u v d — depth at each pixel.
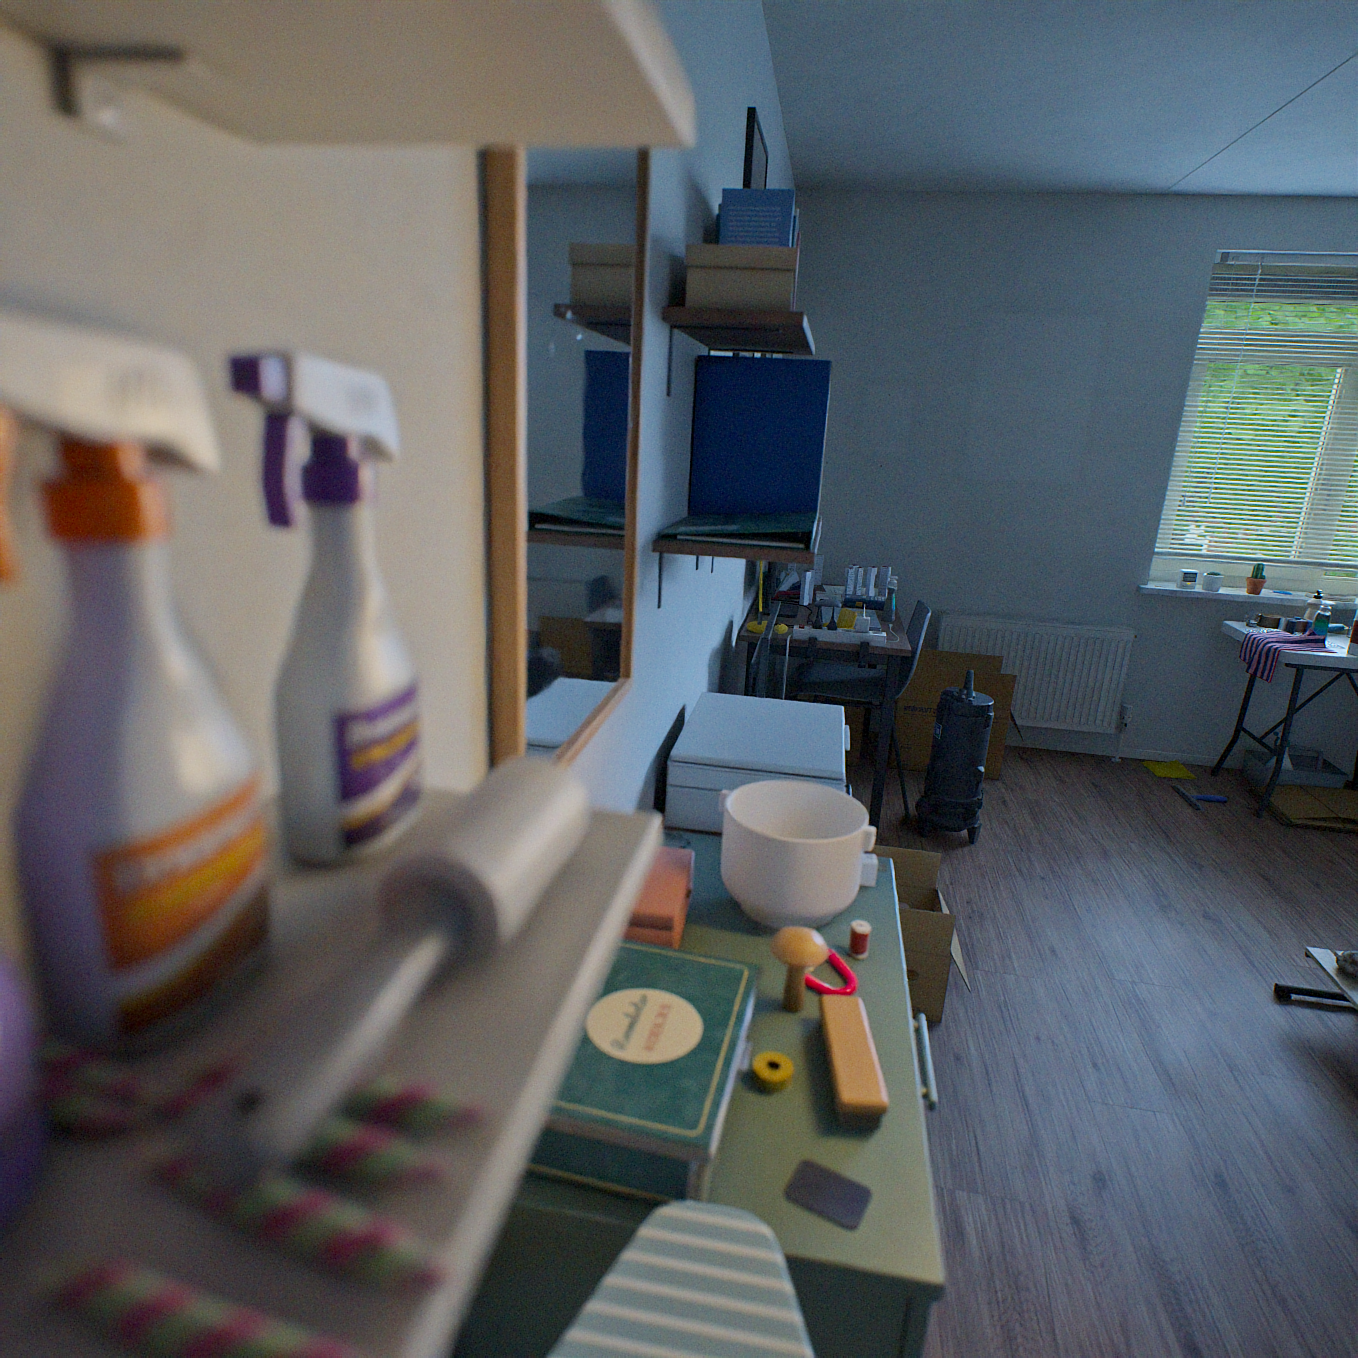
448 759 0.711
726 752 1.675
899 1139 0.860
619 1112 0.771
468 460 0.693
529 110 0.345
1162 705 4.159
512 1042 0.299
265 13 0.270
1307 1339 1.511
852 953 1.151
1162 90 2.537
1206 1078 2.122
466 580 0.712
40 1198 0.233
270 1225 0.220
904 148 3.185
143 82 0.325
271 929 0.336
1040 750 4.281
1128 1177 1.824
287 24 0.277
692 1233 0.682
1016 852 3.220
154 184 0.359
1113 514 3.962
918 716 3.860
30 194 0.306
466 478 0.692
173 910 0.280
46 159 0.310
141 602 0.270
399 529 0.592
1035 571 4.087
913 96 2.684
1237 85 2.474
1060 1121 1.964
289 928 0.357
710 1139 0.747
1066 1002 2.379
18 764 0.323
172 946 0.282
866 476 4.097
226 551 0.424
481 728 0.776
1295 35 2.158
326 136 0.393
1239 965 2.592
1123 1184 1.806
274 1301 0.209
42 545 0.324
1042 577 4.090
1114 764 4.148
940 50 2.350
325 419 0.358
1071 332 3.788
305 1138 0.228
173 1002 0.286
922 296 3.847
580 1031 0.869
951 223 3.750
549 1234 0.779
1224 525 3.960
